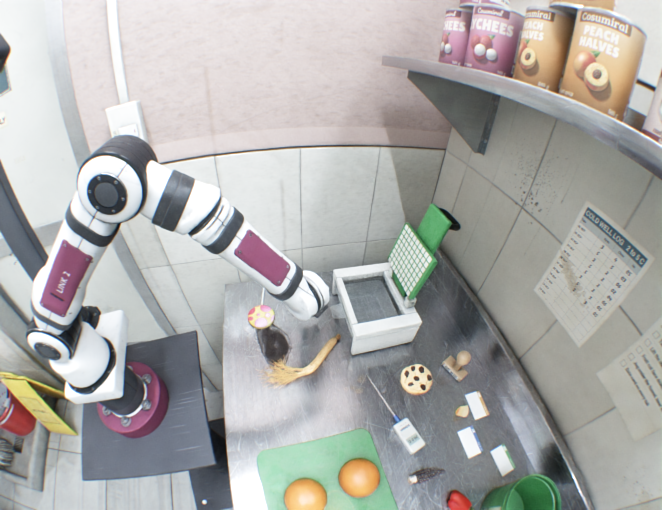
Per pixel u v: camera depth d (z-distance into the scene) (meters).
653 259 0.217
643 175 0.215
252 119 0.518
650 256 0.222
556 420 0.386
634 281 0.250
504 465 0.403
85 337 0.319
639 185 0.225
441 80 0.422
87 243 0.202
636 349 0.242
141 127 0.427
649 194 0.211
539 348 0.447
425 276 0.522
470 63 0.324
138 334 1.032
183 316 0.858
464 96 0.451
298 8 0.381
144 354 0.557
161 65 0.381
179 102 0.445
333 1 0.383
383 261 0.918
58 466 0.726
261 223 0.701
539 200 0.421
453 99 0.452
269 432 0.460
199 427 0.456
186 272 0.740
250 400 0.505
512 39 0.265
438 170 0.721
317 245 0.800
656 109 0.113
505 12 0.240
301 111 0.534
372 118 0.580
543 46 0.208
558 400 0.388
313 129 0.568
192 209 0.229
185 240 0.669
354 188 0.701
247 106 0.496
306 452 0.423
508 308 0.535
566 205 0.364
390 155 0.658
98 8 0.246
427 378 0.555
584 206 0.328
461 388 0.545
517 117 0.424
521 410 0.449
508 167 0.482
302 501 0.332
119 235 0.586
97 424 0.401
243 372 0.550
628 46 0.111
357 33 0.439
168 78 0.404
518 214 0.481
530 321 0.472
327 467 0.405
